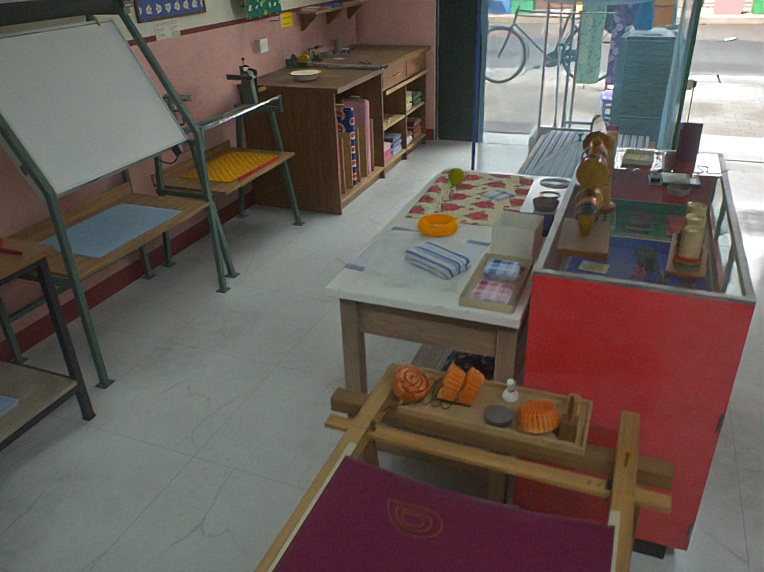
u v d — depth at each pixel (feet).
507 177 8.886
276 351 9.676
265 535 6.638
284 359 9.479
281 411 8.413
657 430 5.517
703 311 4.899
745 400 8.277
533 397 5.542
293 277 11.840
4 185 9.176
